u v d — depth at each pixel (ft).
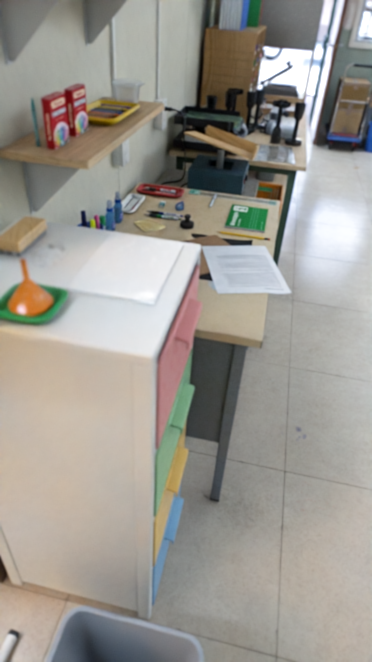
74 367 2.314
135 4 5.052
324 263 9.791
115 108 4.078
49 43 3.443
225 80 8.932
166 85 6.898
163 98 6.535
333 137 16.632
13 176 3.278
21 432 2.765
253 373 6.840
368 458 5.698
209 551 4.640
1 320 2.289
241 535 4.796
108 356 2.196
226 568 4.514
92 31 3.990
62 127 3.133
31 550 3.769
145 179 6.663
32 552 3.788
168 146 7.692
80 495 3.066
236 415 6.144
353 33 16.891
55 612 4.114
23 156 3.016
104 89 4.615
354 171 15.123
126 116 3.950
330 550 4.723
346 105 16.631
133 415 2.427
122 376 2.279
